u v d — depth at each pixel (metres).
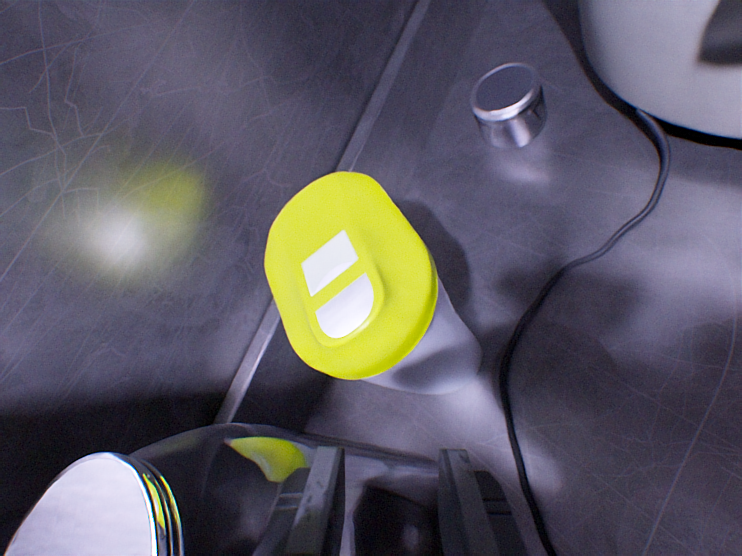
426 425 0.362
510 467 0.316
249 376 0.352
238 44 0.313
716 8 0.242
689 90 0.300
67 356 0.258
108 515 0.128
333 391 0.423
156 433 0.315
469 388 0.357
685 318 0.302
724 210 0.320
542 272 0.370
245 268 0.354
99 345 0.272
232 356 0.360
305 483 0.098
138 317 0.289
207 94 0.300
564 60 0.462
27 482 0.253
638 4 0.280
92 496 0.136
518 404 0.332
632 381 0.301
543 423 0.318
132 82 0.260
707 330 0.293
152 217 0.285
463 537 0.077
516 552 0.078
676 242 0.327
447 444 0.346
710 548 0.246
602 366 0.315
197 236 0.314
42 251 0.238
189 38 0.283
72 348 0.260
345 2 0.392
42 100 0.227
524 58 0.493
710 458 0.263
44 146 0.231
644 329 0.312
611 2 0.302
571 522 0.284
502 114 0.400
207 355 0.339
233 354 0.360
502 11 0.549
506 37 0.524
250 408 0.357
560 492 0.294
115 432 0.290
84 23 0.235
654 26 0.282
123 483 0.131
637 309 0.320
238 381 0.356
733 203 0.319
